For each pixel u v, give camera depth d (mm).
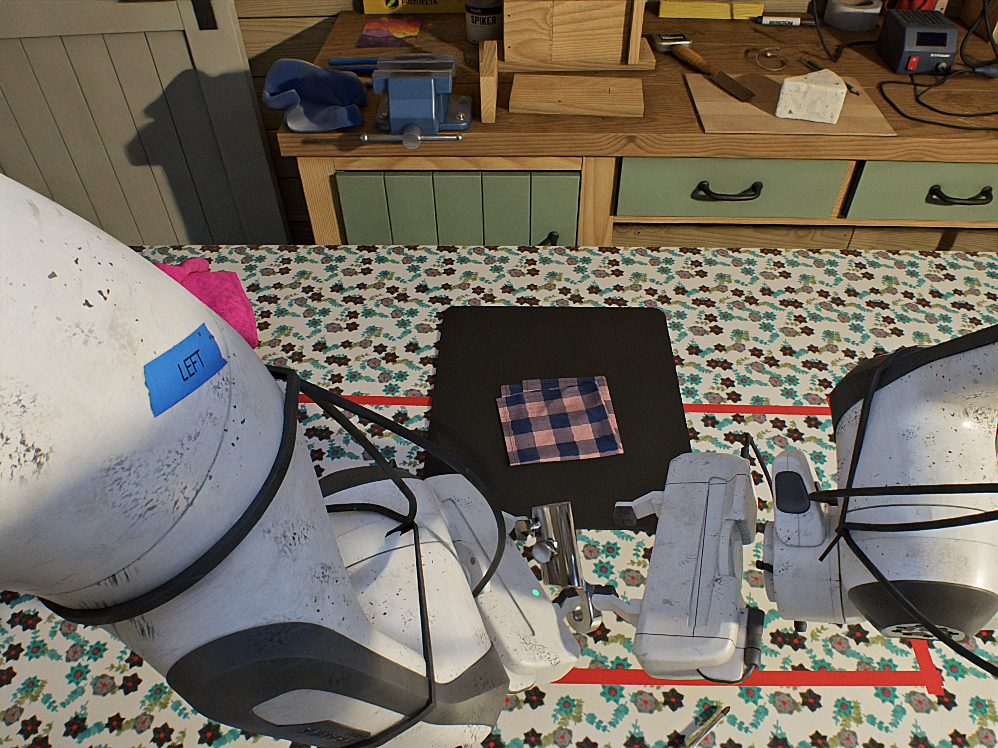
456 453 934
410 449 945
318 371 1046
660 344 1072
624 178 1364
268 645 253
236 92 1680
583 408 979
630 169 1351
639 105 1307
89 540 195
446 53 1532
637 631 563
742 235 2146
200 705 261
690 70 1461
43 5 1531
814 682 726
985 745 678
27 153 1789
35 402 166
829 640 757
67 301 173
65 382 172
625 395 1001
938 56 1416
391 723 342
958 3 1668
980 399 418
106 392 182
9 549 180
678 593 573
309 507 272
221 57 1622
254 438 240
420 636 402
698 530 609
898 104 1354
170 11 1549
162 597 227
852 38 1583
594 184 1391
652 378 1023
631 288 1170
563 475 908
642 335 1086
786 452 564
